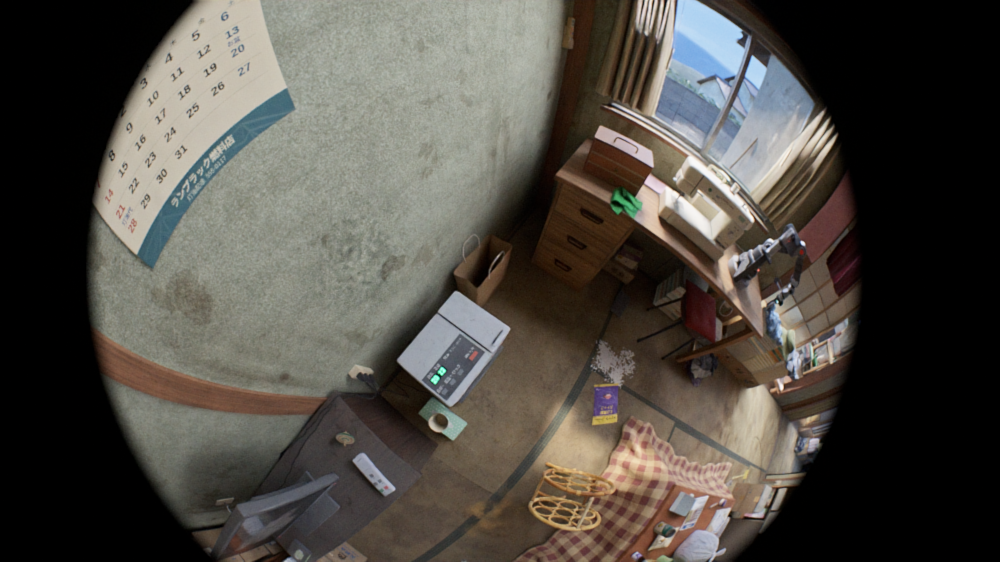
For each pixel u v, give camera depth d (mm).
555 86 827
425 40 281
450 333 820
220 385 231
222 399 231
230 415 261
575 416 983
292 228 319
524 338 1218
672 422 855
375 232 524
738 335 573
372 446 574
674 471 631
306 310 437
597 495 471
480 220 1025
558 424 969
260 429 374
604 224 856
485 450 919
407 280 778
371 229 506
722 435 656
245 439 311
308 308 441
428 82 369
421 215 646
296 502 239
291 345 429
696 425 789
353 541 513
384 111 342
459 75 414
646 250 1277
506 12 332
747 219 399
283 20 80
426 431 970
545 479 638
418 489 792
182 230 120
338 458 531
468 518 700
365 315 664
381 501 460
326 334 537
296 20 95
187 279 146
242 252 241
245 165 184
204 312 190
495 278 1114
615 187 801
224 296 228
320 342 527
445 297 1192
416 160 499
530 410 1020
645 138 797
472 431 973
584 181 809
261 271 292
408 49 275
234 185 182
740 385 815
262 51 93
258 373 346
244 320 283
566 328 1236
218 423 216
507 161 906
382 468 534
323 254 416
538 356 1164
